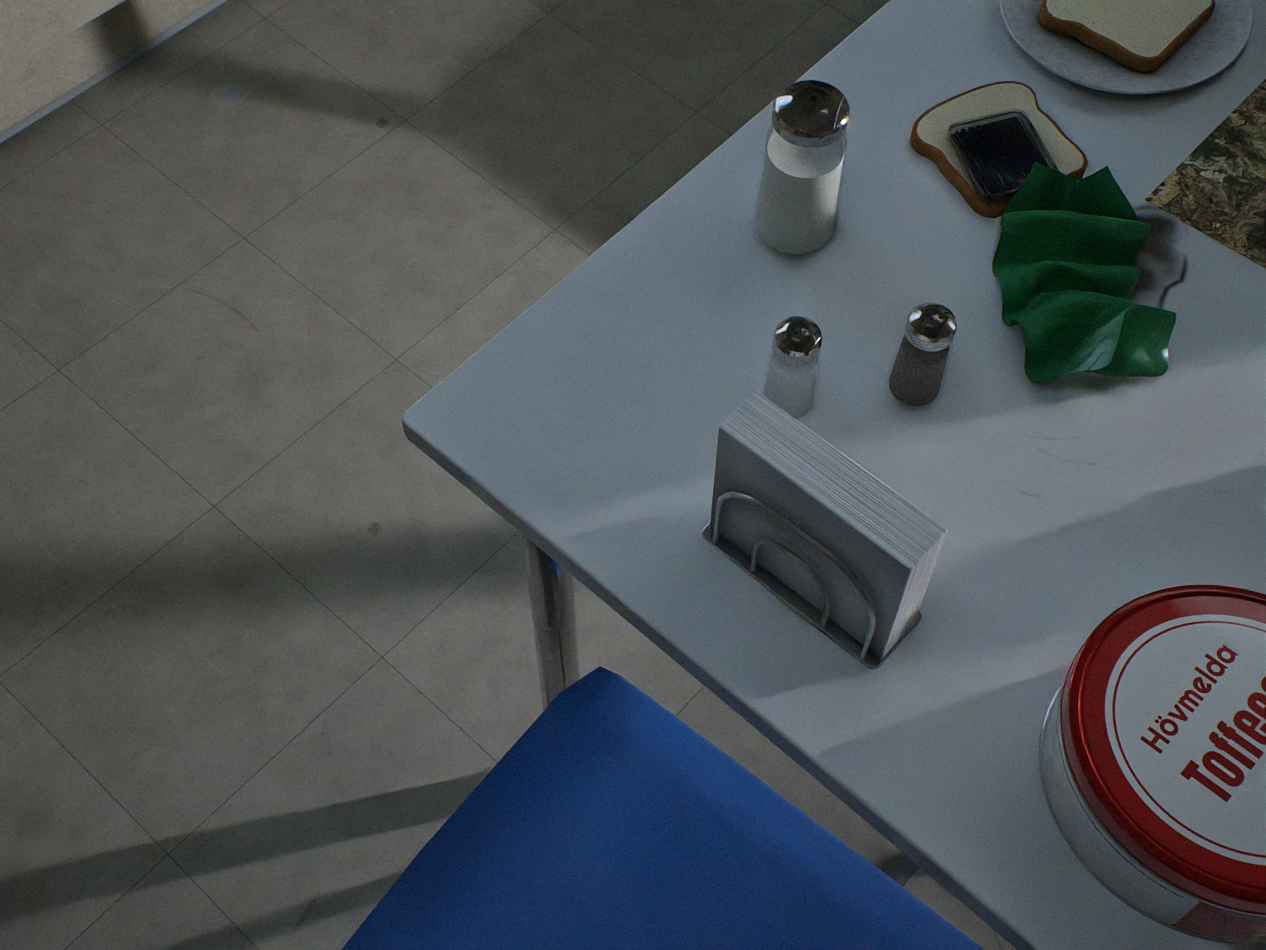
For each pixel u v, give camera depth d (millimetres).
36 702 1749
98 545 1855
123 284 2066
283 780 1699
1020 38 1253
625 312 1129
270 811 1680
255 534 1863
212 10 2344
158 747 1720
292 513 1878
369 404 1965
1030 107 1221
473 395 1089
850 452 1064
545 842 1210
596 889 1197
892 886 1207
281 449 1928
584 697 1270
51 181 2161
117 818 1678
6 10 2004
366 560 1844
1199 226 1170
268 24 2330
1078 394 1090
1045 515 1038
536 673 1765
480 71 2283
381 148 2200
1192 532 1031
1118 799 853
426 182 2167
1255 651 901
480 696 1750
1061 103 1241
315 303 2051
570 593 1307
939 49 1274
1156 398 1089
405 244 2106
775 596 1004
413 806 1682
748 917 1186
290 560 1844
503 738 1723
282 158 2188
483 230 2121
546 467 1057
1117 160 1208
